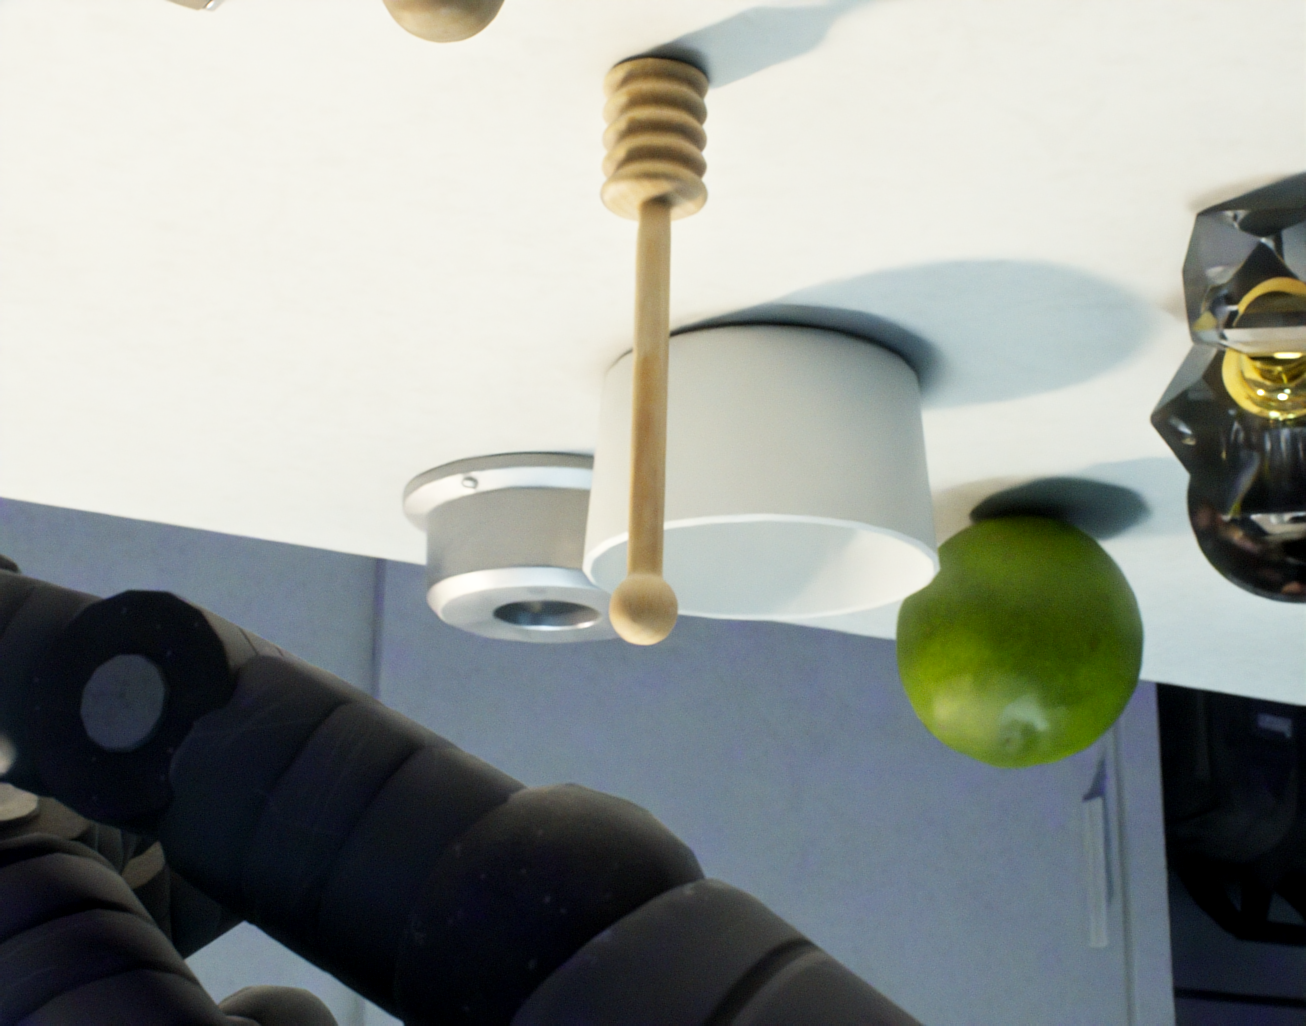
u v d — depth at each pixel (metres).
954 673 0.669
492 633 0.709
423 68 0.453
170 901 0.229
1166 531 0.721
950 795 1.779
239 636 0.172
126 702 0.168
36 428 0.646
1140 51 0.444
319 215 0.516
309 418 0.636
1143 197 0.503
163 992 0.165
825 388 0.563
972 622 0.666
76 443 0.657
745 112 0.469
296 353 0.592
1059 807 1.824
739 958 0.148
